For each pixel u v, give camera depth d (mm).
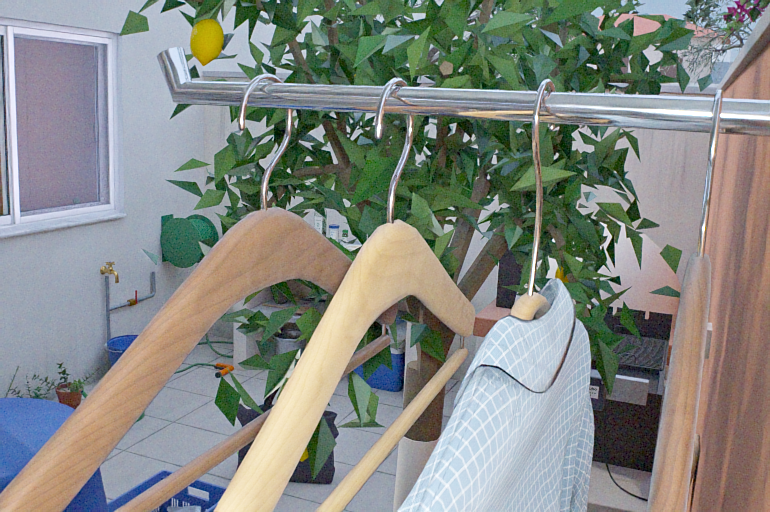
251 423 487
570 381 538
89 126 4427
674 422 294
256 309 4880
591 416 616
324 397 357
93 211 4529
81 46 4292
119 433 362
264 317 1119
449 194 1181
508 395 346
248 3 1276
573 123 392
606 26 1549
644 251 3710
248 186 1559
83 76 4335
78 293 4428
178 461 3667
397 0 1720
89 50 4354
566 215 1565
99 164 4628
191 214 5371
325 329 365
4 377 3983
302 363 350
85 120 4392
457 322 603
